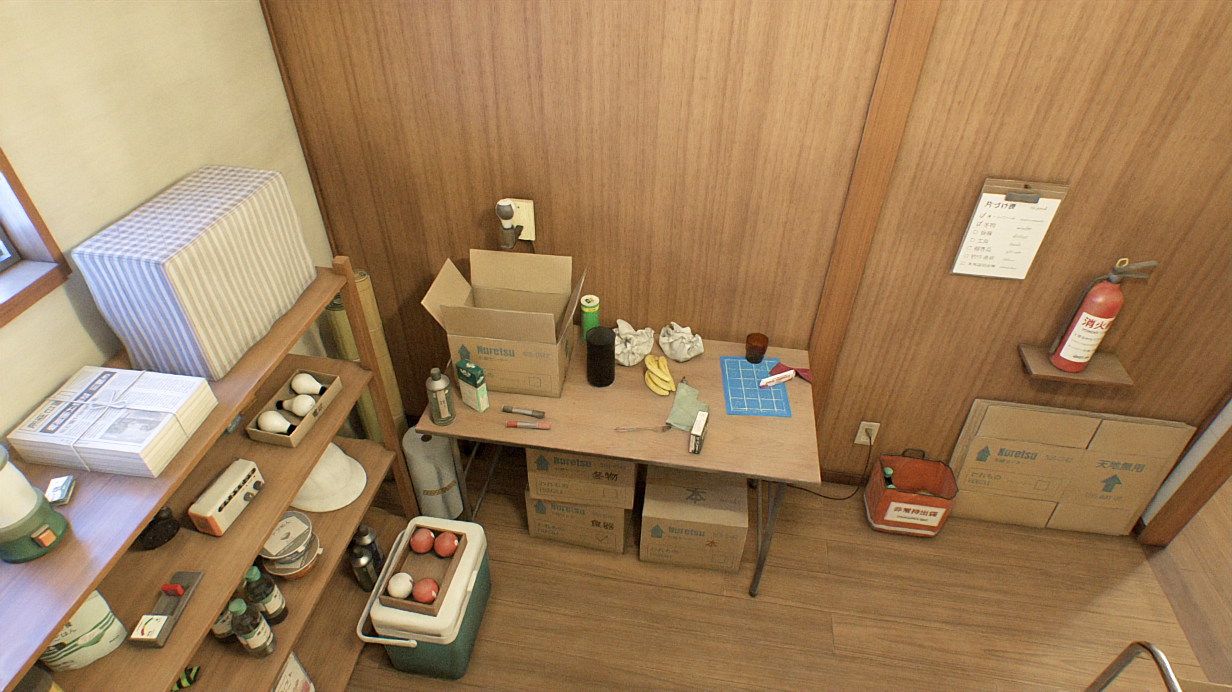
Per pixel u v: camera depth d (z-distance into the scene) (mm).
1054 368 2311
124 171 1662
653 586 2606
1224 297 2178
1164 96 1845
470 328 2171
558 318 2467
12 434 1350
